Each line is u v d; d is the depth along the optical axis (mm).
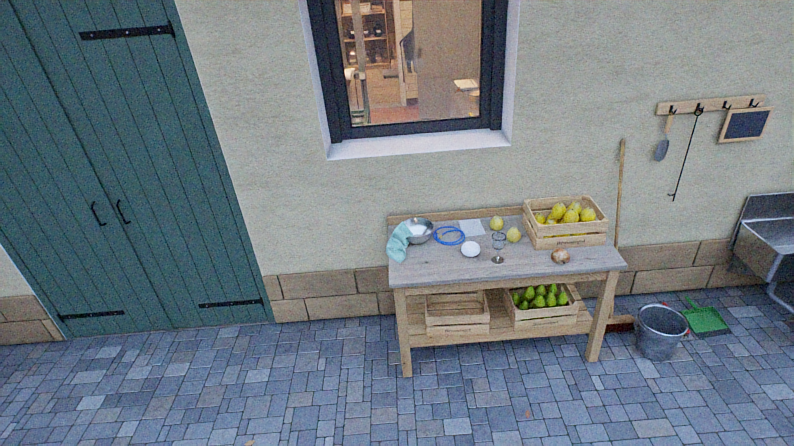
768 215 2998
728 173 2844
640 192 2892
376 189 2793
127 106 2453
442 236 2754
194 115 2497
